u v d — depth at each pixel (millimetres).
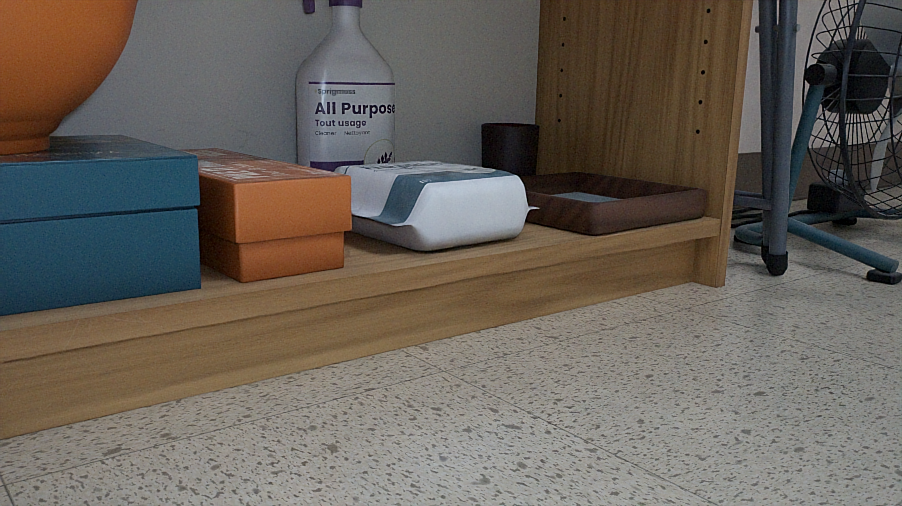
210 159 689
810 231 997
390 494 441
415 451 492
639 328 743
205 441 499
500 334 717
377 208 695
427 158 987
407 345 678
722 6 844
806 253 1084
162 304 515
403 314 669
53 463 467
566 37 1023
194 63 791
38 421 506
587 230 766
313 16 859
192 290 549
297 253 592
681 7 884
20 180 475
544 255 718
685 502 439
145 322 507
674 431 528
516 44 1040
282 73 849
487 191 694
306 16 854
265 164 661
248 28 817
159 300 524
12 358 463
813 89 971
